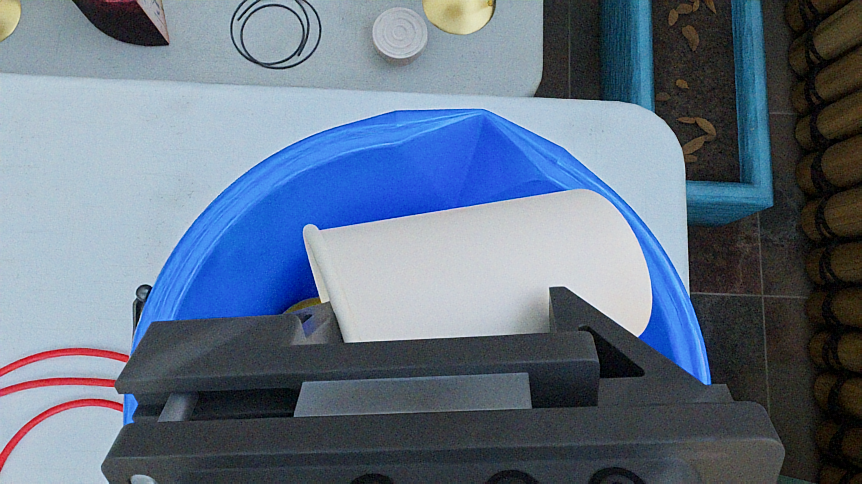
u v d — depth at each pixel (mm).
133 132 587
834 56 1285
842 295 1210
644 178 594
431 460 99
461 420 101
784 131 1393
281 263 411
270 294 431
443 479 97
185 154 585
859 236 1207
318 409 109
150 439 105
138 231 572
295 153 311
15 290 560
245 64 919
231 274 347
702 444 93
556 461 97
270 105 596
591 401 114
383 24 886
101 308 559
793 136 1392
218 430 105
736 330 1315
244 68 918
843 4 1273
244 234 329
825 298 1234
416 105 600
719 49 1239
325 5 939
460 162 366
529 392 107
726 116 1217
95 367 550
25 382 541
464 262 170
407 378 113
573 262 177
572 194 196
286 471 101
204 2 934
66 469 535
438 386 110
